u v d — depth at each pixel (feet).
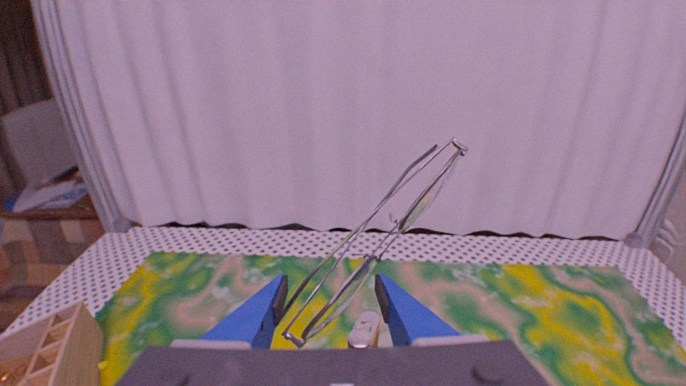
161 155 1.857
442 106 1.629
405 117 1.639
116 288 1.582
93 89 1.627
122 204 2.146
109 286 1.593
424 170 1.864
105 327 1.341
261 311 0.355
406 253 1.863
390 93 1.582
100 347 1.213
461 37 1.403
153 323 1.382
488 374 0.176
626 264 1.741
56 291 1.536
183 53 1.518
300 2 1.356
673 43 1.229
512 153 1.752
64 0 1.300
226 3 1.354
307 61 1.512
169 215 2.173
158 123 1.739
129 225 2.101
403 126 1.666
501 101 1.574
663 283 1.570
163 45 1.492
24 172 5.697
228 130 1.757
